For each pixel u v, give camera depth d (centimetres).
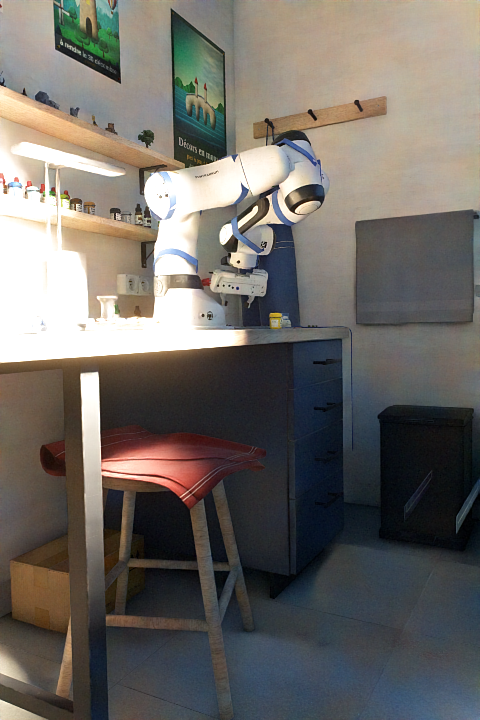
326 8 248.6
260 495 164.8
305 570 184.6
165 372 178.1
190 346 110.1
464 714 115.2
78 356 84.4
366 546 203.8
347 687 124.5
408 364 239.9
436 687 123.9
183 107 233.9
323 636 145.1
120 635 147.4
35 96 157.8
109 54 195.1
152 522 183.4
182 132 233.4
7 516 160.3
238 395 166.5
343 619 153.4
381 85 239.4
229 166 142.7
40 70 169.4
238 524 168.7
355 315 249.4
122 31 201.1
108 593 158.5
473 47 222.3
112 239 197.3
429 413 205.9
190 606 162.1
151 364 180.5
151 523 183.7
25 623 154.3
